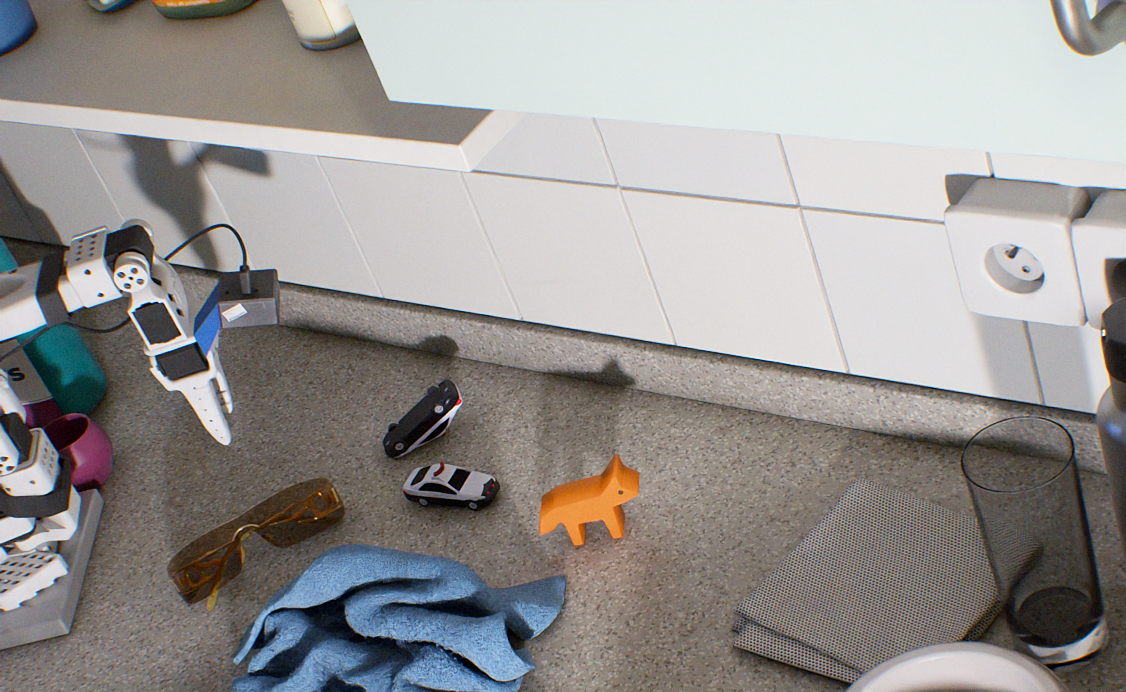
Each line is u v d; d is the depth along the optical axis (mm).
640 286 1507
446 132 1094
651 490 1495
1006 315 1260
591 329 1579
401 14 892
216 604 1552
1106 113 719
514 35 861
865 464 1444
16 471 1551
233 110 1193
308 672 1398
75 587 1607
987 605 1290
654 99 841
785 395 1491
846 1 748
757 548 1414
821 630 1321
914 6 732
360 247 1679
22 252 1995
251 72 1223
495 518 1526
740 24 785
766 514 1437
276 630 1440
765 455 1485
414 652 1386
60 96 1282
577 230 1502
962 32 729
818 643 1312
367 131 1122
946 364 1383
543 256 1547
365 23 910
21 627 1576
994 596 1294
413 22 891
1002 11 712
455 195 1553
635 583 1426
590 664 1379
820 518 1417
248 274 1449
